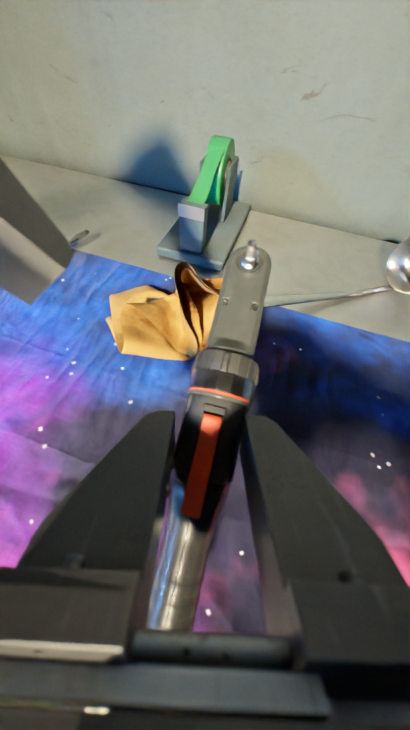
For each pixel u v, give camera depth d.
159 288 0.348
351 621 0.051
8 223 0.070
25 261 0.079
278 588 0.064
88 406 0.249
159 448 0.101
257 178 0.451
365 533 0.074
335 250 0.425
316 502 0.082
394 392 0.278
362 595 0.055
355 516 0.079
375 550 0.070
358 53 0.307
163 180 0.507
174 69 0.372
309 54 0.320
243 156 0.431
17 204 0.076
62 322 0.305
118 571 0.057
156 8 0.330
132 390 0.261
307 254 0.414
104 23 0.356
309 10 0.294
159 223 0.440
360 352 0.306
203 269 0.377
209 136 0.424
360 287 0.375
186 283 0.304
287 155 0.411
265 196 0.470
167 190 0.521
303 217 0.478
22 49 0.410
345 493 0.219
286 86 0.349
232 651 0.054
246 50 0.334
